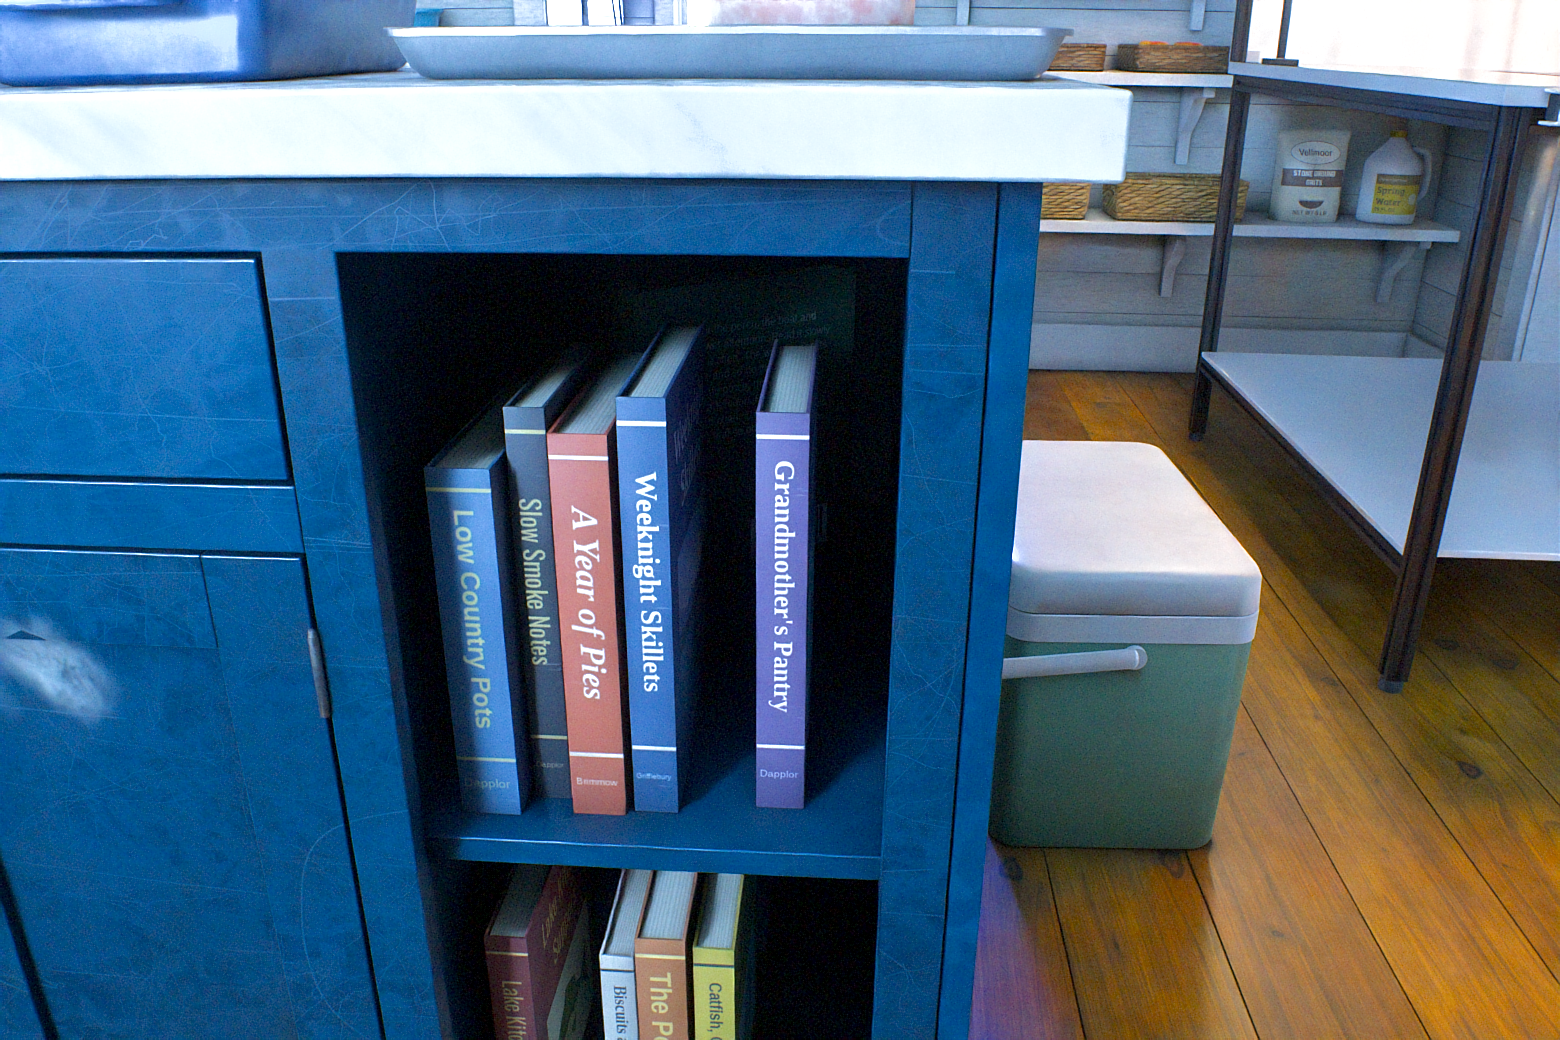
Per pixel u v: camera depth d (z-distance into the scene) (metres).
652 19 5.233
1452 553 1.779
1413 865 1.449
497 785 0.741
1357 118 3.306
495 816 0.747
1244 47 2.651
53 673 0.678
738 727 0.845
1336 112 3.304
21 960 0.757
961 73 0.572
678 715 0.738
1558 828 1.512
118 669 0.673
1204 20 3.241
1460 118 1.632
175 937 0.747
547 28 0.565
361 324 0.625
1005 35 0.557
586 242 0.557
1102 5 3.247
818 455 1.063
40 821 0.720
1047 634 1.369
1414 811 1.552
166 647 0.665
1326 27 2.652
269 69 0.600
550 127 0.509
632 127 0.507
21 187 0.564
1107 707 1.405
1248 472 2.774
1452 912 1.368
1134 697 1.399
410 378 0.699
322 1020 0.753
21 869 0.736
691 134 0.506
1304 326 3.534
